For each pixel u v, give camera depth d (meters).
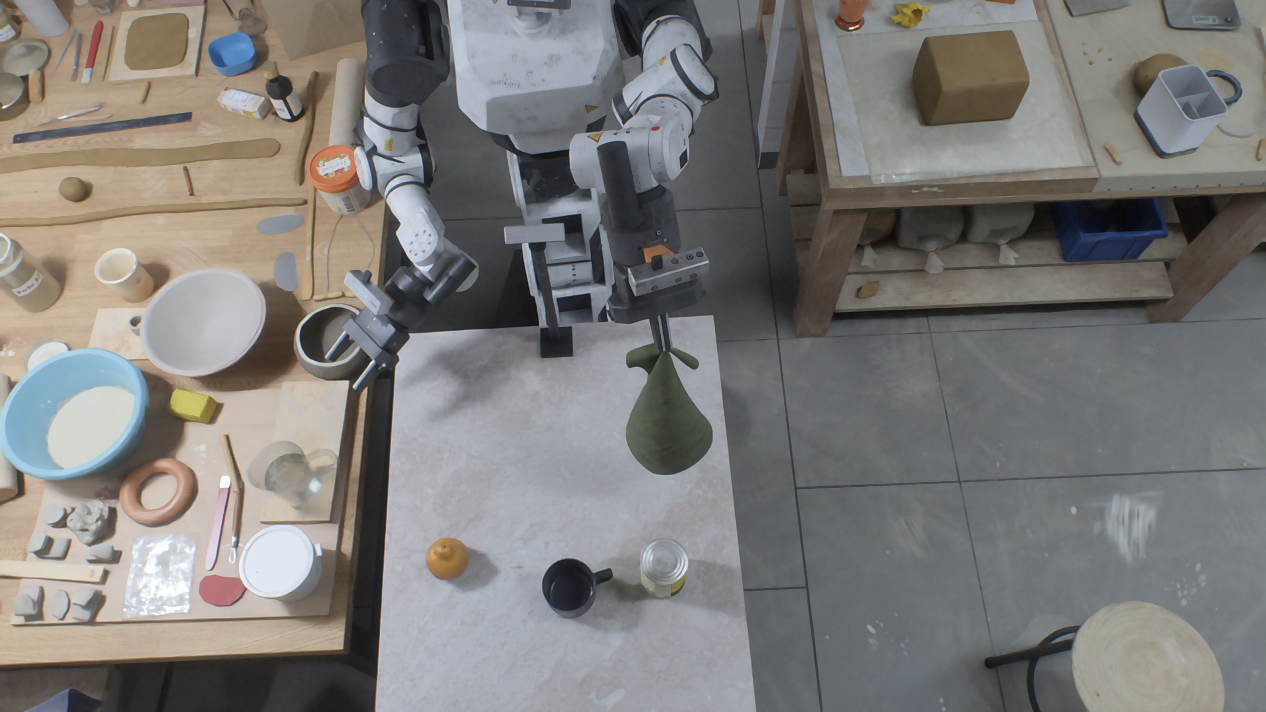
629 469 1.690
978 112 2.140
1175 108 2.038
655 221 1.129
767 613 2.471
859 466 2.645
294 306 1.973
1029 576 2.504
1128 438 2.671
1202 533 2.548
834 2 2.358
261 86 2.237
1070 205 2.655
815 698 2.377
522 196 1.909
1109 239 2.612
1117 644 1.971
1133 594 2.480
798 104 2.664
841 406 2.725
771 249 2.962
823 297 2.612
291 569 1.629
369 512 2.605
